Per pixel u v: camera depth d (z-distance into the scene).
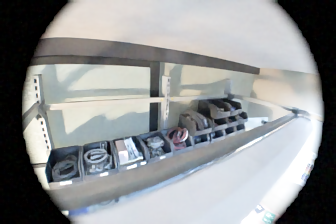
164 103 0.882
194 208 0.191
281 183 1.393
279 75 1.357
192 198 0.207
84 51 0.602
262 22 0.294
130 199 0.203
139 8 0.290
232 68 1.235
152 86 0.864
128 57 0.725
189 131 0.867
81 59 0.615
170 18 0.346
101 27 0.433
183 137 0.910
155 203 0.191
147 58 0.784
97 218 0.154
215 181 0.244
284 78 1.316
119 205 0.183
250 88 1.639
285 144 0.403
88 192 0.184
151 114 0.918
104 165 0.574
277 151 0.361
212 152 0.325
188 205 0.195
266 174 0.288
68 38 0.547
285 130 0.510
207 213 0.187
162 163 0.270
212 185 0.235
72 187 0.187
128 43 0.703
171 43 0.676
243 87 1.541
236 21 0.319
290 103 1.291
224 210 0.202
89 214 0.161
